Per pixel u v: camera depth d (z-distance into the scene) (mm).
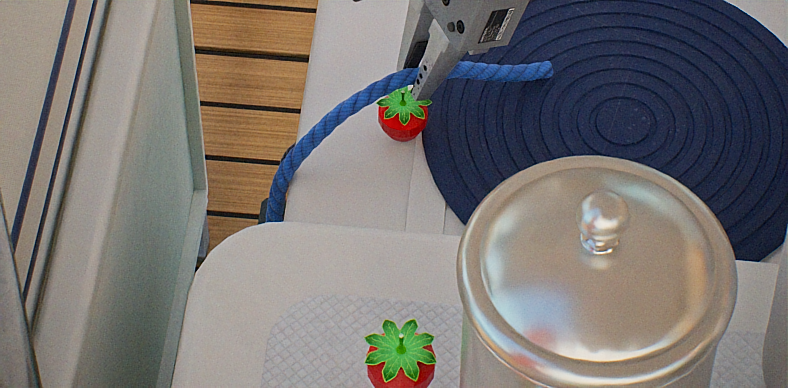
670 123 1518
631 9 1577
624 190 902
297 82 2009
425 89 1462
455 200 1478
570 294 871
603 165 922
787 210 1473
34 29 1443
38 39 1439
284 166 1492
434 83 1460
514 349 871
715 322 877
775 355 942
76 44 1474
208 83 2008
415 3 1437
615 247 878
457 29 1392
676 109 1523
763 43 1559
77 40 1476
